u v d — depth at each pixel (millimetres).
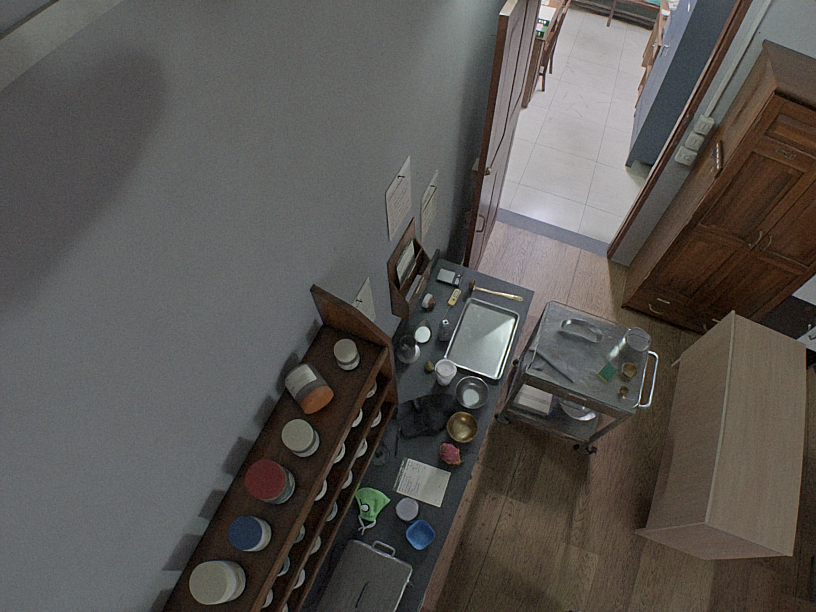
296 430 966
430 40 1187
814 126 1544
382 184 1252
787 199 1873
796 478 1807
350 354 1070
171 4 430
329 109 837
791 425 1939
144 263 544
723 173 1947
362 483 1794
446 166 1882
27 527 467
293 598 1269
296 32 652
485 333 2127
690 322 2919
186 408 736
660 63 3422
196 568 804
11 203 353
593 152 3995
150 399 639
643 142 3625
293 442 953
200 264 651
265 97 649
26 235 378
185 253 612
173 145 519
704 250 2379
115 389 562
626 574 2286
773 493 1783
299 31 658
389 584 1429
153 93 460
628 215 3004
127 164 465
